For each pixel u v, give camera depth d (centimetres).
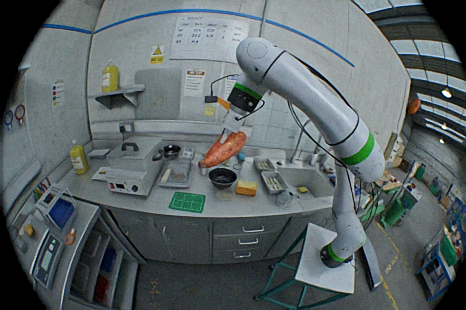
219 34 71.6
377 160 24.8
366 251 113.4
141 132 98.9
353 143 25.3
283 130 121.2
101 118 81.0
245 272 109.4
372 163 25.4
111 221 55.9
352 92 109.4
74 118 55.7
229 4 57.9
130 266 74.0
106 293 31.7
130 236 68.2
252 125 114.6
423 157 594.5
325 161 133.8
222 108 103.3
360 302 59.5
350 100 114.2
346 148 27.1
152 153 68.6
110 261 54.4
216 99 41.0
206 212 64.2
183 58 76.9
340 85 104.0
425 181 552.6
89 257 35.7
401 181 417.5
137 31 53.6
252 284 98.4
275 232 85.2
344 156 29.3
